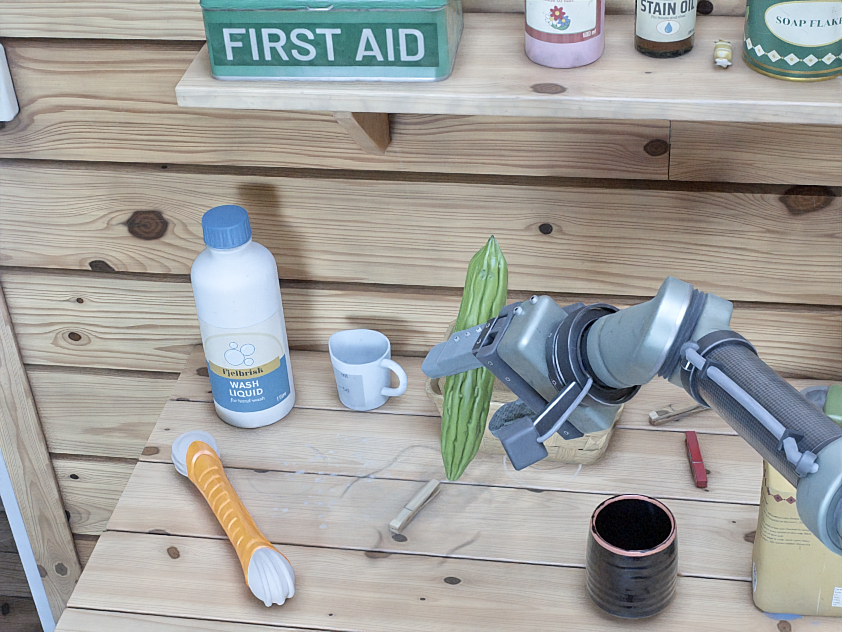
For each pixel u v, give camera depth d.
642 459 1.400
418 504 1.348
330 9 1.166
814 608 1.216
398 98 1.182
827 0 1.111
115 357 1.636
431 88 1.183
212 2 1.176
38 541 1.831
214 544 1.337
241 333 1.399
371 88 1.189
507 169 1.402
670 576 1.205
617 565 1.186
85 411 1.695
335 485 1.394
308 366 1.554
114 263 1.554
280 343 1.437
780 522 1.163
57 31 1.394
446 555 1.309
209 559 1.321
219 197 1.479
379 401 1.484
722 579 1.268
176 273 1.548
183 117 1.428
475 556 1.305
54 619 1.920
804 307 1.447
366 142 1.324
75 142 1.468
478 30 1.271
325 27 1.176
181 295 1.565
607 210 1.410
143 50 1.390
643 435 1.429
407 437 1.447
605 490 1.367
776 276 1.423
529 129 1.371
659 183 1.392
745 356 0.809
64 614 1.275
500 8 1.302
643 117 1.155
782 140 1.334
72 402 1.690
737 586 1.256
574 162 1.385
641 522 1.248
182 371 1.561
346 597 1.272
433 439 1.442
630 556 1.177
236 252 1.370
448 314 1.520
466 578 1.283
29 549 1.852
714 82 1.162
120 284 1.570
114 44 1.400
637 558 1.177
